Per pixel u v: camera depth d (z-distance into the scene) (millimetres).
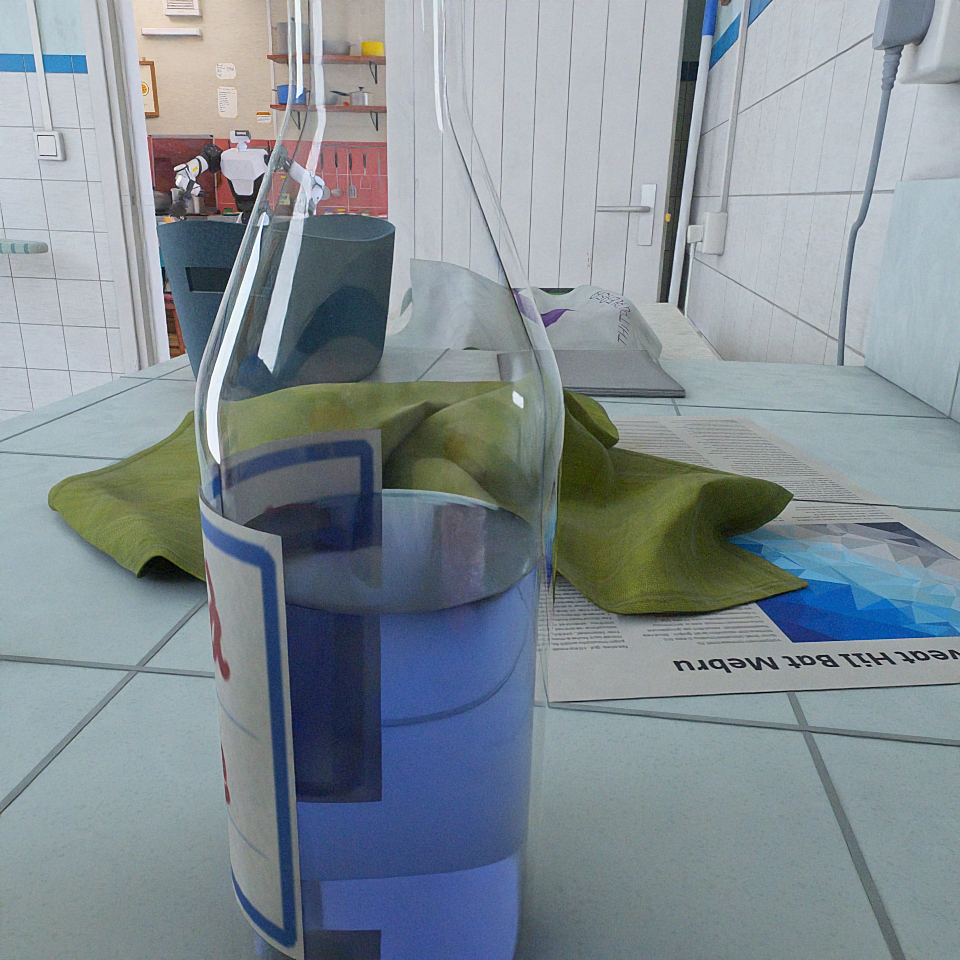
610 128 2155
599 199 2218
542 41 2173
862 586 329
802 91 1141
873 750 231
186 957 165
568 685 257
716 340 1733
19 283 2769
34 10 2492
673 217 2459
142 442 494
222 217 6085
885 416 597
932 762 227
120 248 2683
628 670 266
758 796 212
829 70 1014
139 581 320
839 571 342
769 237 1286
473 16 2237
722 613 304
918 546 369
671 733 236
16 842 192
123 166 2614
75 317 2783
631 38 2075
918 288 665
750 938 172
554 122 2216
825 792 214
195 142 6517
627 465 467
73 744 226
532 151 2264
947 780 220
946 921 177
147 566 328
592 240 2256
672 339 1232
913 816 207
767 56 1398
